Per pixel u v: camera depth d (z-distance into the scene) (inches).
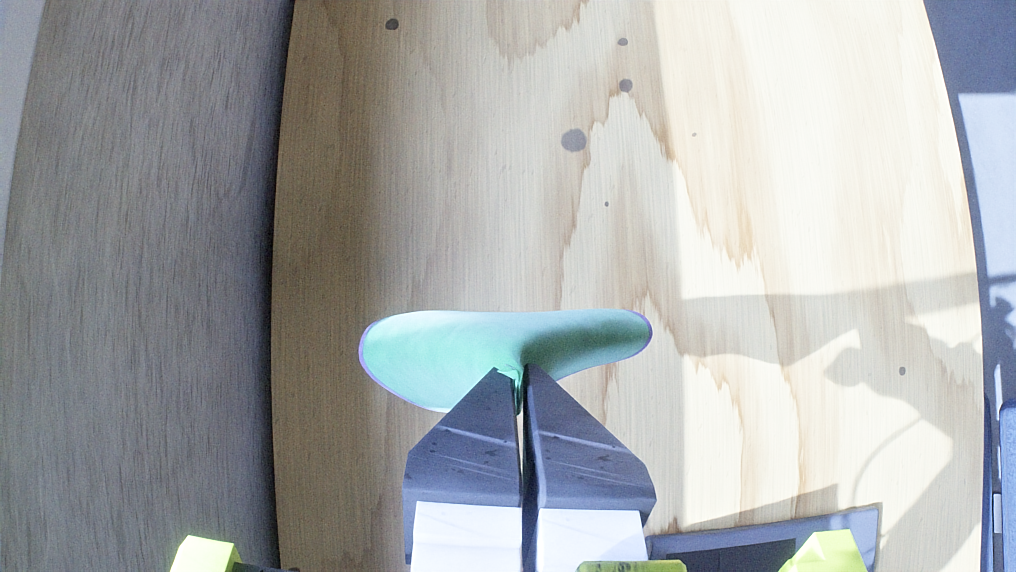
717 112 18.83
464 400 5.95
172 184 13.24
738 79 18.96
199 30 13.91
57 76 8.56
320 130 18.83
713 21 19.19
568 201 18.53
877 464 17.58
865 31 19.22
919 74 19.05
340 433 17.84
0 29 6.46
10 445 7.50
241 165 17.37
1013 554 26.19
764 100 18.88
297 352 18.10
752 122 18.79
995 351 46.68
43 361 8.50
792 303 18.16
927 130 18.80
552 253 18.36
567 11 19.23
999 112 49.26
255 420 18.12
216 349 15.66
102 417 10.19
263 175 19.19
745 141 18.72
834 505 17.46
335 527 17.53
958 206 18.49
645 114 18.82
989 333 46.87
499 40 19.12
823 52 19.09
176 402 13.28
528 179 18.61
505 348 6.83
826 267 18.28
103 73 9.97
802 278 18.24
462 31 19.16
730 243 18.37
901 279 18.22
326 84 19.00
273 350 18.11
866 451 17.63
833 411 17.79
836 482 17.54
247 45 17.18
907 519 17.35
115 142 10.68
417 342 8.79
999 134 49.00
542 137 18.75
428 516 4.56
